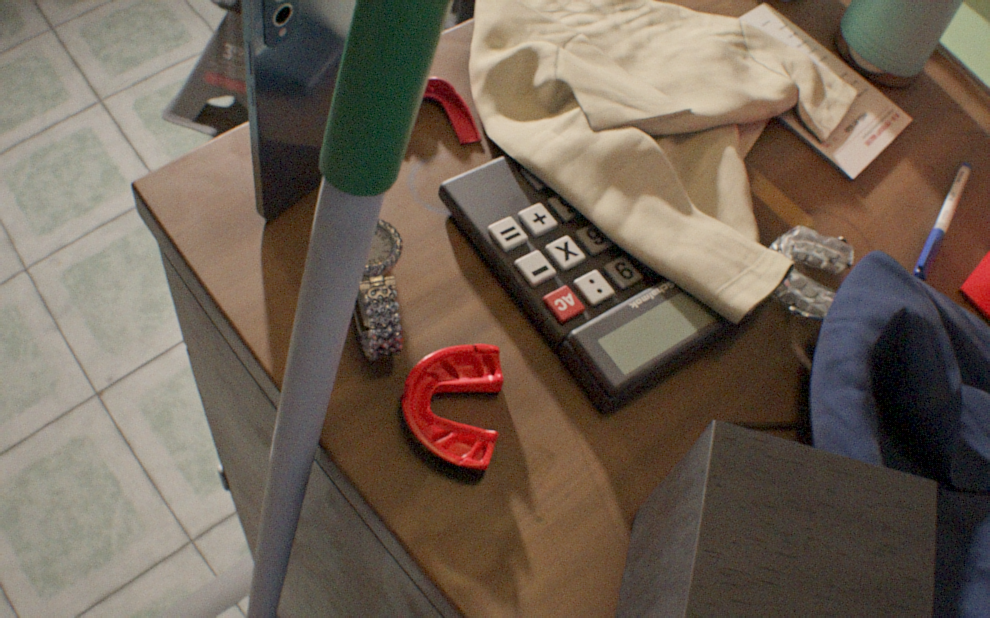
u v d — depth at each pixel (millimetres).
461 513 403
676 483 355
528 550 399
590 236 475
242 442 596
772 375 471
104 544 1214
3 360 1339
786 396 465
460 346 433
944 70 663
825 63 624
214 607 1192
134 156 1605
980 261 548
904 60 604
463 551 394
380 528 404
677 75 569
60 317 1400
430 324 455
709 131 546
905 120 607
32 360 1349
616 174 486
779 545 305
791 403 463
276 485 419
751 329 485
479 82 537
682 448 439
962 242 554
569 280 463
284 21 368
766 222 530
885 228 547
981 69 663
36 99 1648
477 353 434
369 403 426
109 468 1279
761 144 568
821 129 576
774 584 296
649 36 604
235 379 497
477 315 462
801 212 540
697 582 293
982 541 392
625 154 491
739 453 323
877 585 301
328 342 329
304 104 426
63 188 1541
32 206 1509
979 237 561
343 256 293
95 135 1619
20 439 1273
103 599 1170
